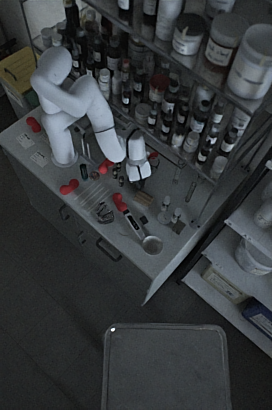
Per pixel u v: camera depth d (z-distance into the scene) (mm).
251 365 2146
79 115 1110
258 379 2115
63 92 1056
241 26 848
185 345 1317
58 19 1953
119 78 1258
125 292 2271
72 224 1838
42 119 1340
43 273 2279
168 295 2286
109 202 1542
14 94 2303
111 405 1212
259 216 1248
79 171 1597
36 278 2261
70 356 2082
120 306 2230
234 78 852
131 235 1485
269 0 1091
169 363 1285
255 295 1604
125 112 1284
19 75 2223
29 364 2045
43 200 1933
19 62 2270
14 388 1987
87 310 2203
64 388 2008
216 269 1923
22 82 2201
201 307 2271
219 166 1172
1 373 2013
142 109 1266
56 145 1466
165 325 1335
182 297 2289
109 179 1592
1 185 2523
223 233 1711
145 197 1530
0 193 2496
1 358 2046
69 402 1980
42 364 2051
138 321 2201
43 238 2380
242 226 1292
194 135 1179
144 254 1454
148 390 1242
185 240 1496
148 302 2256
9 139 1638
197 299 2291
